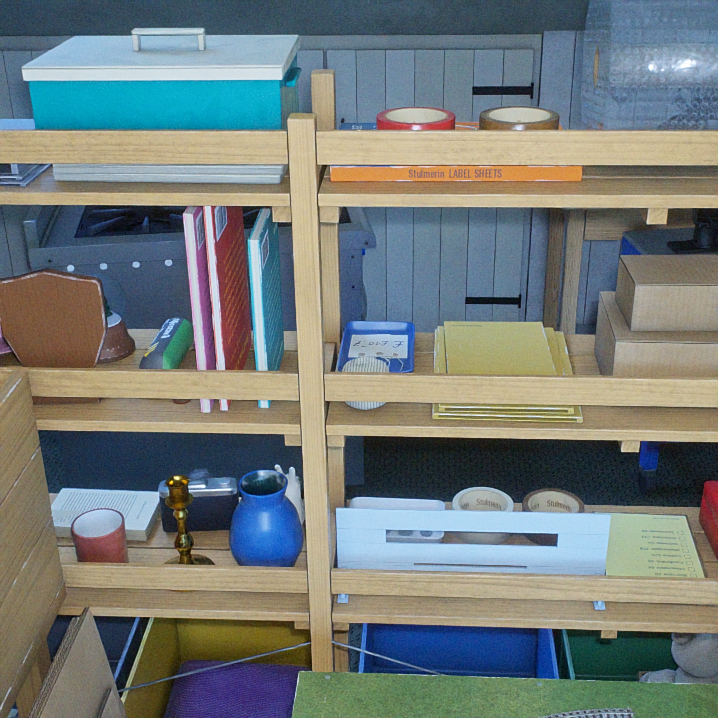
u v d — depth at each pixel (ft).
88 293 4.617
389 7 10.810
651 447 9.738
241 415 4.663
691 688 4.478
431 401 4.500
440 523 5.038
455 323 5.239
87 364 4.772
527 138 3.974
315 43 11.534
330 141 4.024
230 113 4.096
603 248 12.352
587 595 4.909
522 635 7.653
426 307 12.779
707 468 10.409
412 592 4.961
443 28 11.294
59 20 11.294
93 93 4.084
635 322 4.604
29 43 11.718
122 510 5.724
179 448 9.254
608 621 4.965
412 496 10.030
